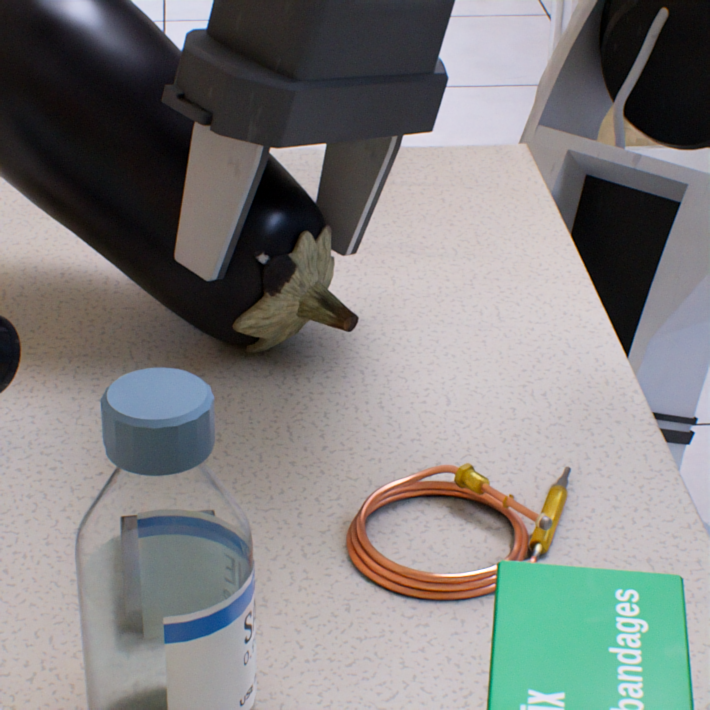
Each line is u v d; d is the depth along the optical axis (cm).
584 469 62.1
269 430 64.1
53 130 65.1
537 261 76.6
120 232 66.2
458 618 54.6
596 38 110.5
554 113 109.1
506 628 42.4
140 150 65.1
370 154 68.1
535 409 65.7
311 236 66.7
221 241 63.3
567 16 275.3
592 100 112.8
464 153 87.0
